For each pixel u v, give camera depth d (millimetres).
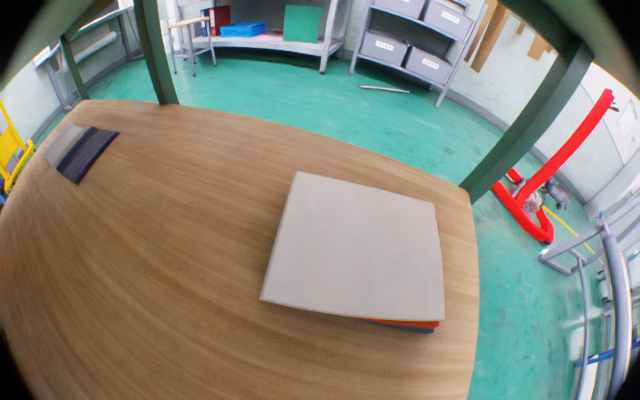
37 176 285
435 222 374
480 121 1550
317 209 349
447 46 1245
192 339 249
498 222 831
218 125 522
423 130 1137
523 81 1094
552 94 200
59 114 895
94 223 300
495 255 717
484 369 444
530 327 529
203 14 1134
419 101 1401
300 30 1197
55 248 224
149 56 393
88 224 293
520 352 466
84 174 354
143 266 291
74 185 330
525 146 332
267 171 453
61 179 324
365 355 281
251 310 297
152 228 334
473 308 340
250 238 363
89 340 170
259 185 429
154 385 182
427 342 298
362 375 261
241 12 1404
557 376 335
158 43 383
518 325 537
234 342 263
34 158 316
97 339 181
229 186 416
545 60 770
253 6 1342
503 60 1066
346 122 1024
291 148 504
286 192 429
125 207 342
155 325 243
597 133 757
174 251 321
